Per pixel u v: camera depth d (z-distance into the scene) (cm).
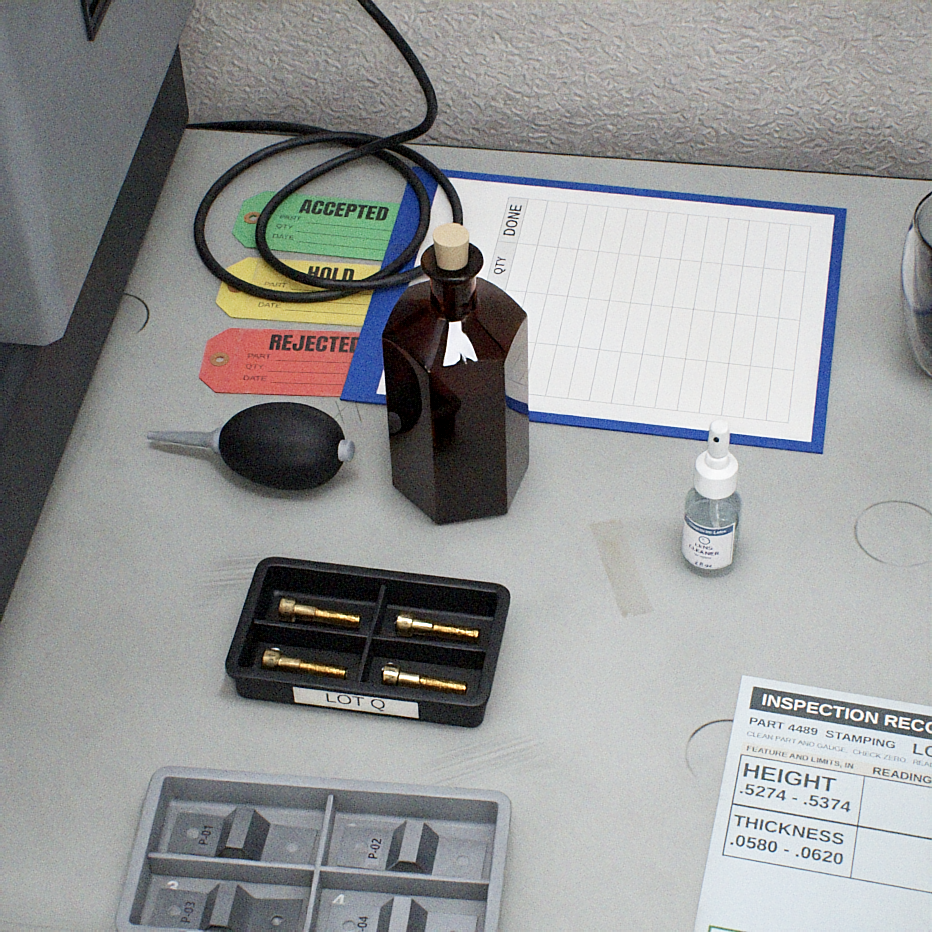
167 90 150.4
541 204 152.5
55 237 122.5
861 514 132.3
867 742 120.7
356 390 140.4
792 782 119.0
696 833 117.0
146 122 139.2
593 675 124.5
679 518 132.4
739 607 127.6
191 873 115.2
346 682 121.1
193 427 138.8
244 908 113.4
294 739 122.0
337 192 154.3
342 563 130.7
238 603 128.8
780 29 150.3
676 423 137.7
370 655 124.1
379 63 157.3
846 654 125.0
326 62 157.9
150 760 121.3
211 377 141.8
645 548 130.9
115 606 128.9
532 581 129.4
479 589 125.5
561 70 155.4
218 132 159.3
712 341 142.7
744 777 119.3
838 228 150.0
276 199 152.8
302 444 131.2
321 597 128.3
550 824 117.7
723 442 122.4
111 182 132.3
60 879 116.1
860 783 118.8
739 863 115.6
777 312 144.4
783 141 157.1
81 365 136.2
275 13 155.4
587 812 118.1
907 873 114.9
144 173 146.5
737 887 114.6
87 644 127.0
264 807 118.2
